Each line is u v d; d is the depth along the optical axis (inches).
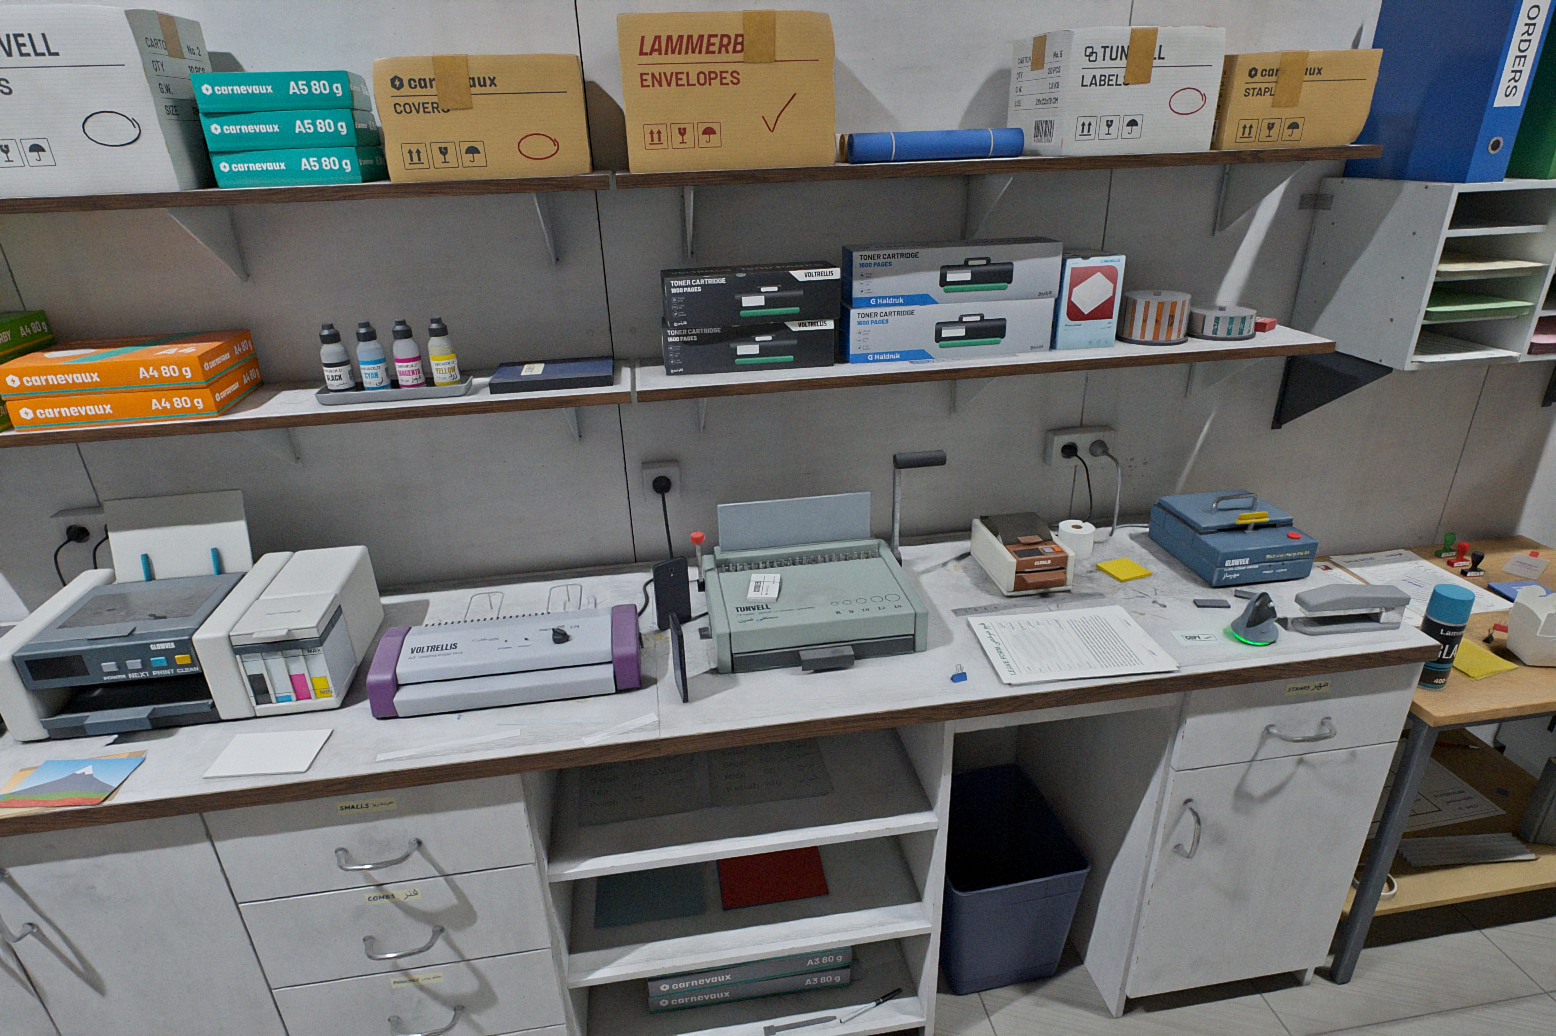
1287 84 57.33
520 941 58.00
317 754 51.83
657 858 58.03
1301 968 72.46
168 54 49.90
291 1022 57.83
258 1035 57.85
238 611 54.85
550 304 64.68
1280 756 61.87
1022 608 64.93
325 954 55.91
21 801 48.62
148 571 60.69
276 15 55.01
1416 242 61.59
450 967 57.99
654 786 64.29
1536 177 60.40
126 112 48.17
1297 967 72.31
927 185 65.33
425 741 52.65
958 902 68.90
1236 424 77.85
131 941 53.16
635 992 71.91
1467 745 91.83
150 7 53.87
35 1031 54.86
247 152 51.11
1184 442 77.79
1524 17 54.98
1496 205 65.44
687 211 60.52
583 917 66.29
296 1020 57.82
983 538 69.75
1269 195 69.69
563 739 52.42
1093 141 56.76
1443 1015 71.85
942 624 63.20
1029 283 62.76
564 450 69.38
